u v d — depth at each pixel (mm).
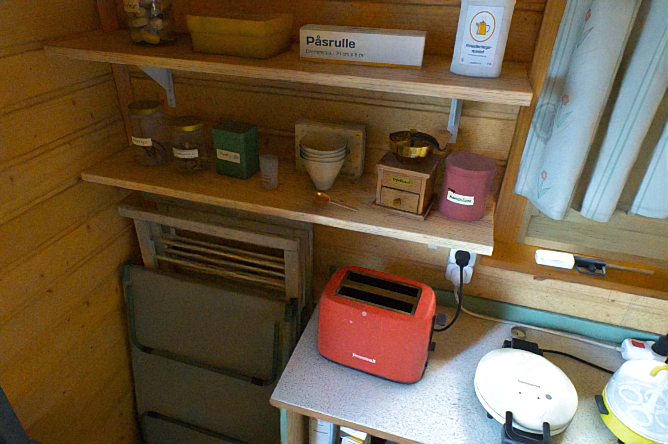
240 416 1404
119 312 1401
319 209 983
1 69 918
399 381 1026
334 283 1047
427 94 767
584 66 784
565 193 879
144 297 1356
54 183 1088
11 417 1027
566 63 853
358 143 1062
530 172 973
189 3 1074
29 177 1021
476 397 1011
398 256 1253
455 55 804
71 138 1114
